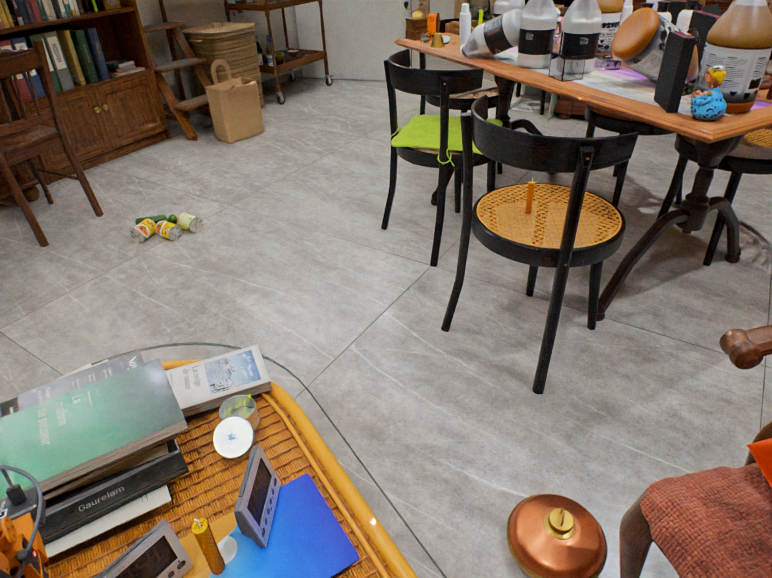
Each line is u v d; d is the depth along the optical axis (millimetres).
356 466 1388
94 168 3299
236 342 1829
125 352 1808
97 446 710
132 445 718
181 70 4011
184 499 771
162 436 739
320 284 2106
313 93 4574
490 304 1950
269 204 2742
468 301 1971
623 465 1353
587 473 1339
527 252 1412
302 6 4687
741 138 1606
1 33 2684
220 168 3196
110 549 714
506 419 1498
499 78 2458
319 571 659
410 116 3902
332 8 4611
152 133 3569
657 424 1457
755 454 720
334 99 4381
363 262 2230
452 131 2097
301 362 1731
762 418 1455
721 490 796
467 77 1801
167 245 2425
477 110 1473
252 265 2247
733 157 1867
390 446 1437
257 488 694
